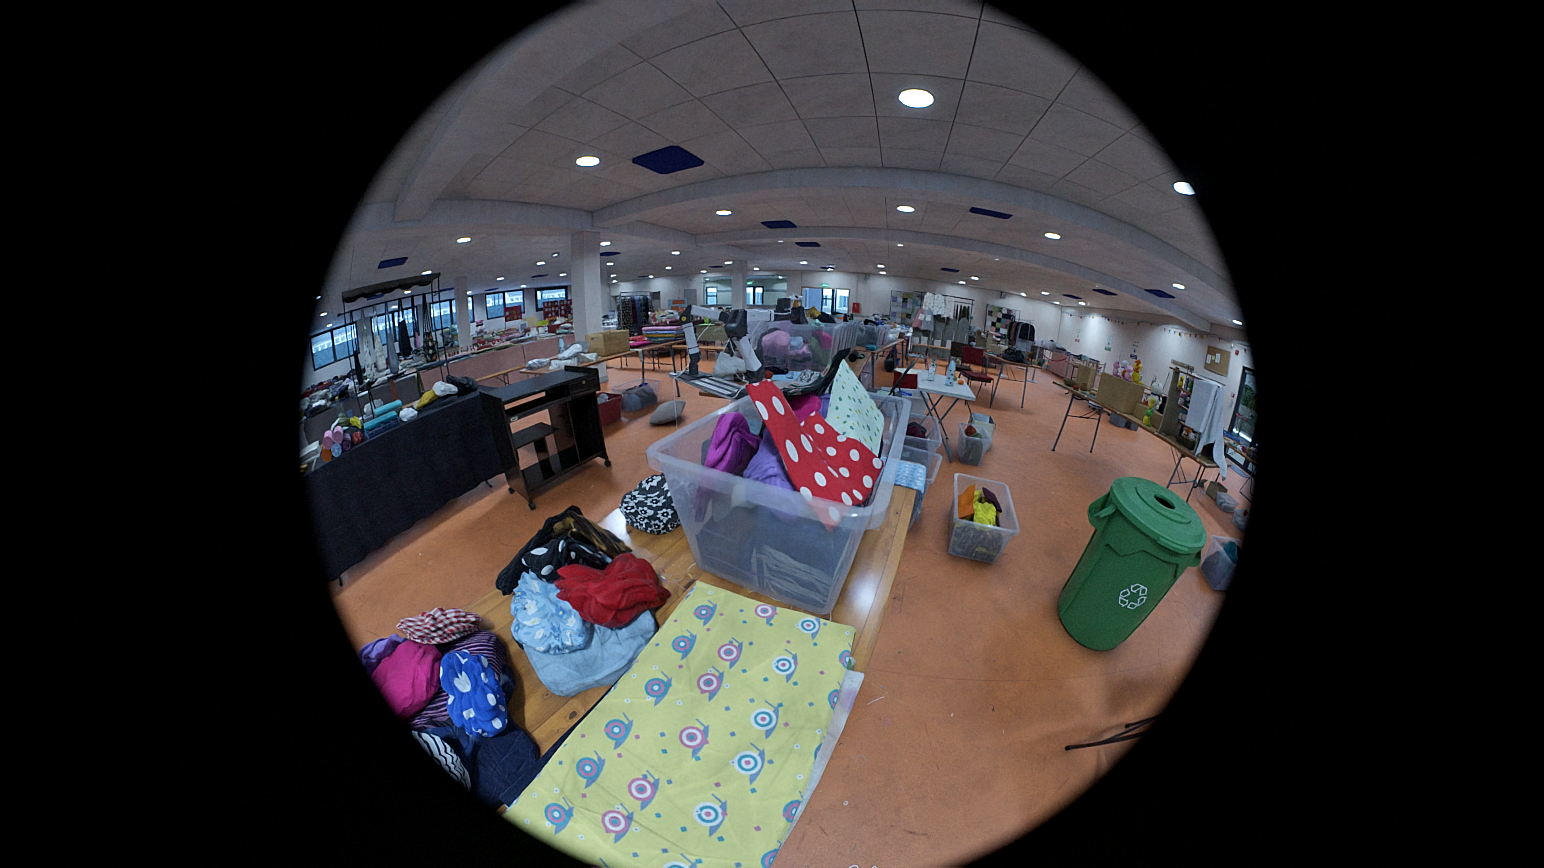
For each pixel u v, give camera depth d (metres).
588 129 1.626
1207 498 1.599
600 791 0.148
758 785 0.185
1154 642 0.690
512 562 0.426
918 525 1.916
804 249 8.735
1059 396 5.582
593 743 0.197
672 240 5.885
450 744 0.141
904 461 1.091
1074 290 6.767
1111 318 7.437
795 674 0.312
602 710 0.239
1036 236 3.595
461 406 1.679
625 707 0.248
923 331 8.207
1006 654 0.991
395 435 1.167
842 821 0.481
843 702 0.339
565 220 3.471
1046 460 2.738
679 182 3.255
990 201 2.441
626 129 1.782
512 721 0.239
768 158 2.676
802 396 0.684
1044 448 3.020
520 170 1.921
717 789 0.177
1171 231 1.314
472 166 1.448
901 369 4.911
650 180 3.060
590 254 4.183
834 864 0.334
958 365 5.021
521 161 1.760
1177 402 1.351
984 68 0.814
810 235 5.866
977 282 10.998
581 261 4.118
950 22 0.552
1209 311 2.365
